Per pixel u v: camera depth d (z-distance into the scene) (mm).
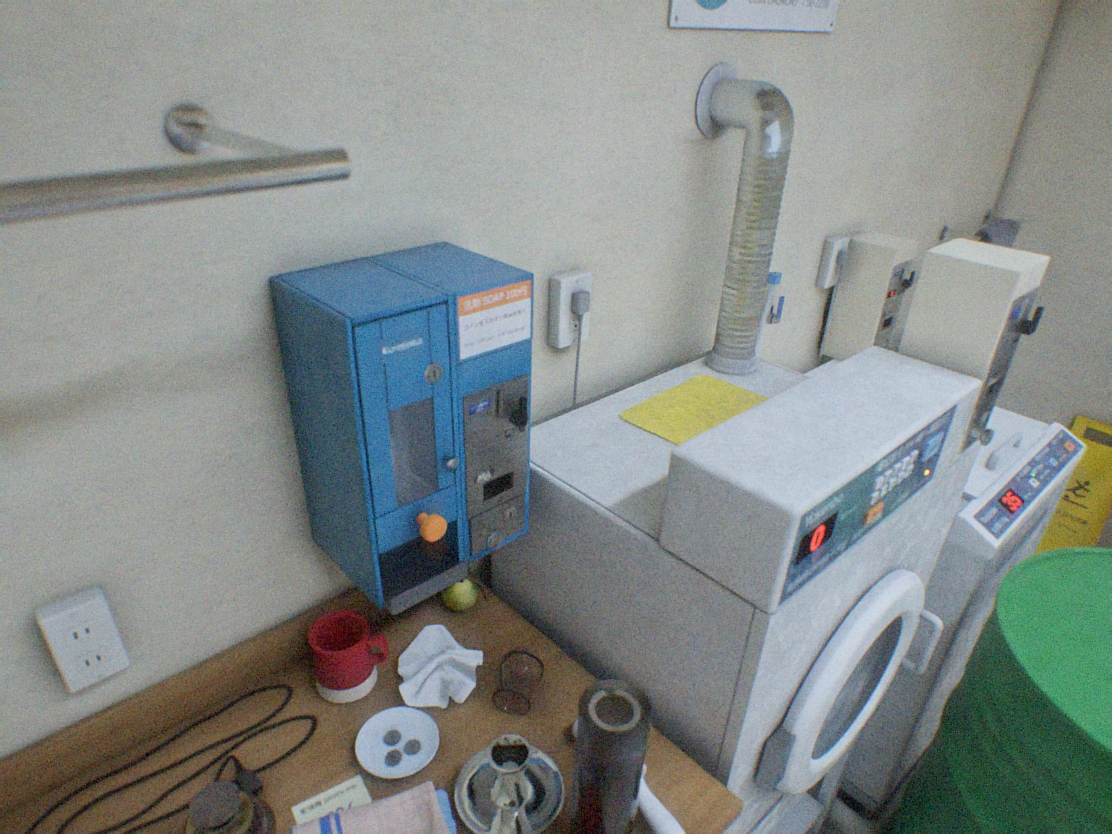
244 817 782
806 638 941
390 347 774
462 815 872
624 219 1220
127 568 875
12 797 873
